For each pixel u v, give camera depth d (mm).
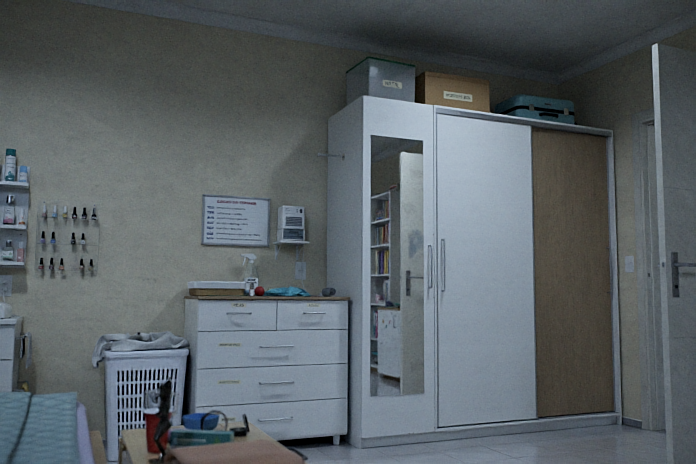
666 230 3006
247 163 4216
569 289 4479
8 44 3712
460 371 4045
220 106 4176
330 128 4401
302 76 4419
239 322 3641
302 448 3760
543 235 4427
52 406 1787
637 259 4481
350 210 4023
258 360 3667
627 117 4626
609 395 4545
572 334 4458
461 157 4176
